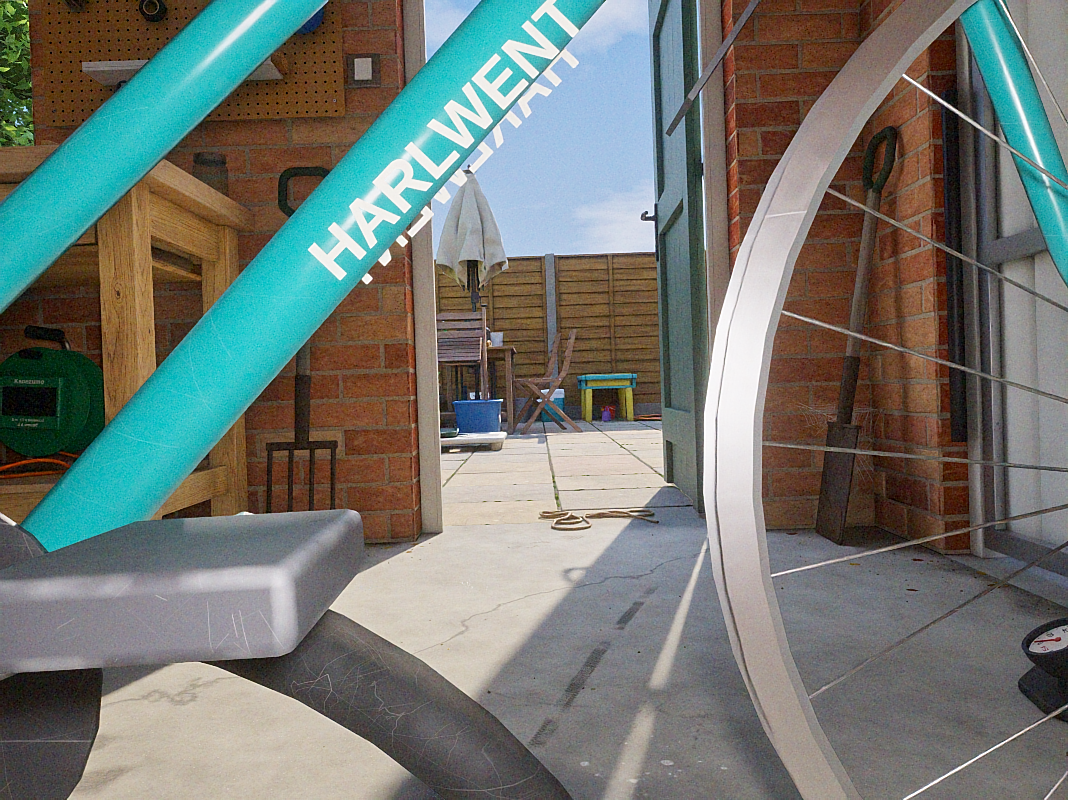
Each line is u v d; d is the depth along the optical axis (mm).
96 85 2062
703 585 1552
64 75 2062
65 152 346
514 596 1519
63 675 314
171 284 2091
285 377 2093
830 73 2080
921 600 1399
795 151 355
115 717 1009
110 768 870
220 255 1982
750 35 2077
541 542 2027
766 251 355
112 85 2062
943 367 1737
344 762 865
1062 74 1423
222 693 1078
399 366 2092
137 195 1533
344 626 360
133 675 1160
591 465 3871
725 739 888
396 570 1771
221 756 890
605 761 847
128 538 230
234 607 180
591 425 7428
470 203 6836
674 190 2539
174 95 348
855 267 2086
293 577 185
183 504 1735
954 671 1065
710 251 2198
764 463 2090
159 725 980
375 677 348
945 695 987
